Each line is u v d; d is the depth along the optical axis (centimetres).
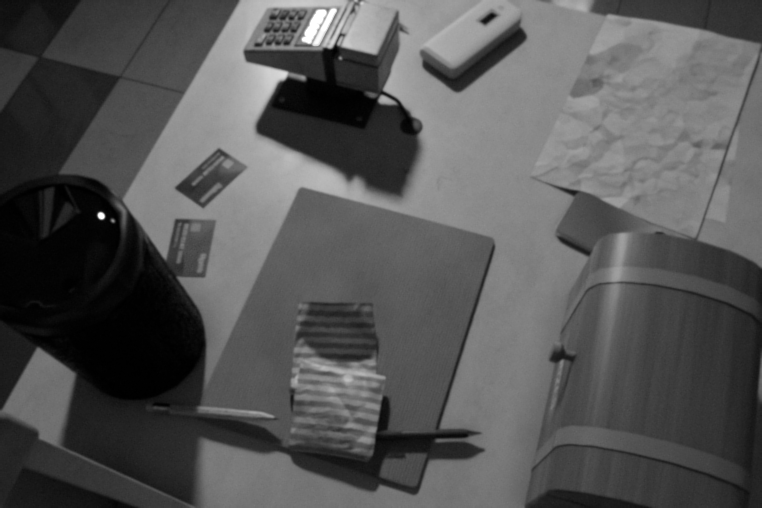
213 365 62.6
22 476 43.2
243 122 73.6
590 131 73.2
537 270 66.6
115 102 170.9
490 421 60.6
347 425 57.5
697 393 47.5
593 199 68.9
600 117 74.0
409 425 60.0
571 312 59.9
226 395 61.1
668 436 46.2
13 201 46.7
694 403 47.2
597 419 47.8
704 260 51.6
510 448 59.7
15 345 144.9
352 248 67.0
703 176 70.9
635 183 70.6
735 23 182.4
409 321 63.9
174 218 68.8
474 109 74.4
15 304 43.7
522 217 68.9
